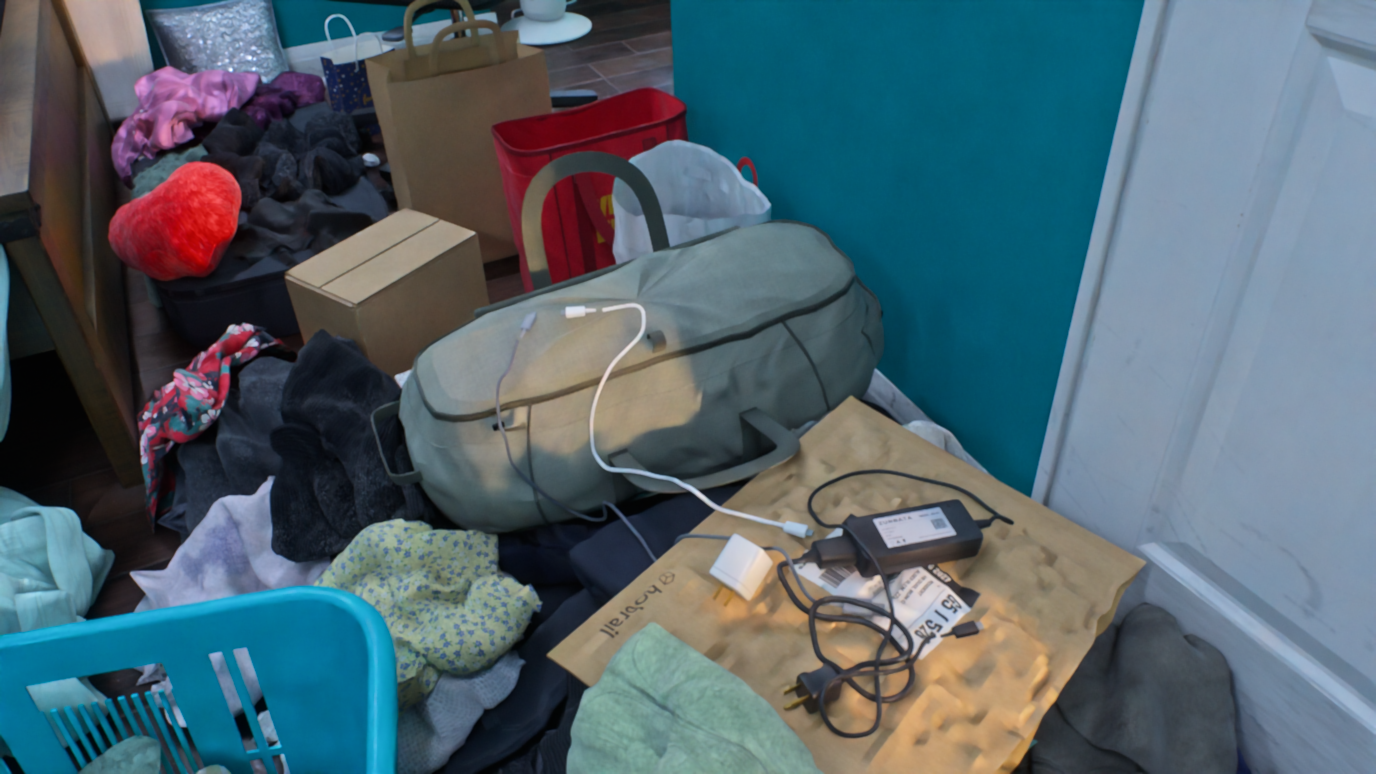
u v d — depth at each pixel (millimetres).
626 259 1637
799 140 1614
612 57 3033
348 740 1056
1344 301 816
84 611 1338
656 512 1218
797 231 1337
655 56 3029
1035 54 1105
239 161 2022
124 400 1590
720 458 1299
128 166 2237
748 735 815
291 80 2457
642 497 1320
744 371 1269
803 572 998
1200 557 1033
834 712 893
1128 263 988
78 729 982
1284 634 979
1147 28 946
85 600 1343
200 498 1409
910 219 1403
